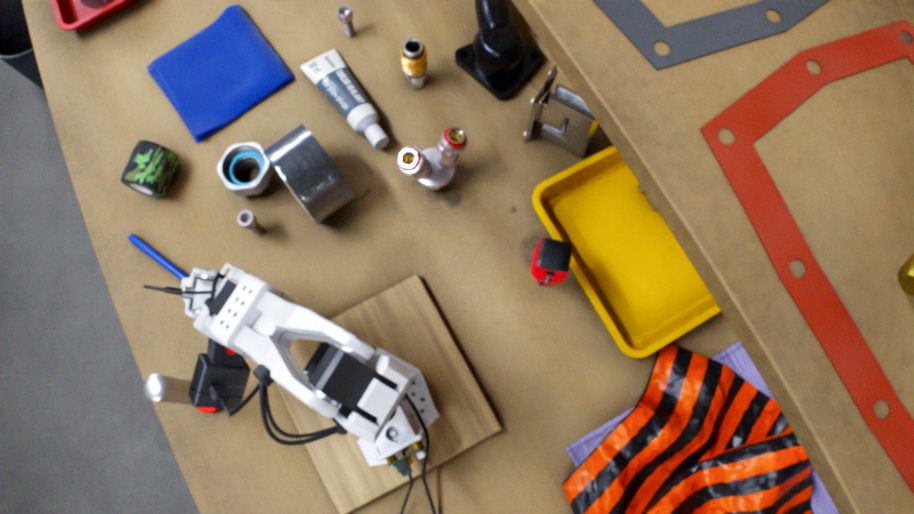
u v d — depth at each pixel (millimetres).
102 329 1558
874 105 289
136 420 1497
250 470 609
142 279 662
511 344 640
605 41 298
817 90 291
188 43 731
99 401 1509
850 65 294
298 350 628
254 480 607
